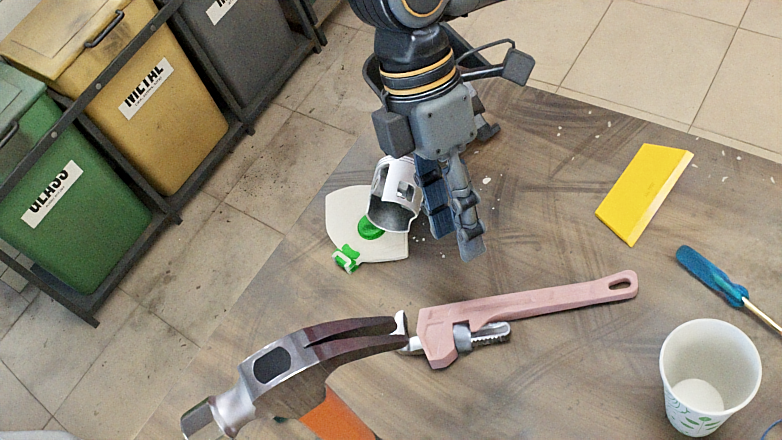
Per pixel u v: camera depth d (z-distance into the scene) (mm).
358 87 2225
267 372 372
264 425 719
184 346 1867
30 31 1758
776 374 594
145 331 1935
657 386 623
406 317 731
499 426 646
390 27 497
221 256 2004
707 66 1856
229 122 2214
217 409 374
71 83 1674
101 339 1967
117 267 2009
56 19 1746
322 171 2070
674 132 765
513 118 846
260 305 805
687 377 607
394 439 670
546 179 782
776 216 675
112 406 1829
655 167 739
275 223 2012
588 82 1950
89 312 1954
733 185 708
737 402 541
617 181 744
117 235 1974
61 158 1728
